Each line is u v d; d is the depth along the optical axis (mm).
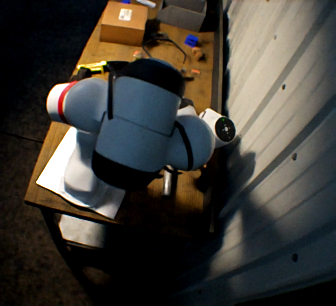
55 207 994
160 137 486
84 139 870
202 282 1039
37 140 2036
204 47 1555
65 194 1005
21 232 1712
